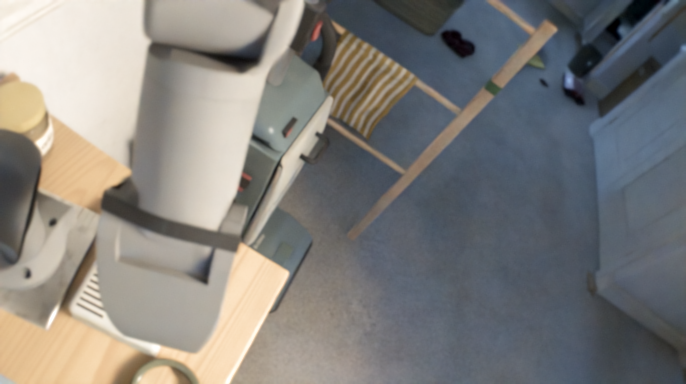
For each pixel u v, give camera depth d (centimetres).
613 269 202.2
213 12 17.5
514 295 178.7
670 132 215.9
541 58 331.2
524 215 210.4
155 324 25.9
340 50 104.6
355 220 162.6
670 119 221.7
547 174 240.6
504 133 241.6
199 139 20.4
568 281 200.0
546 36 83.1
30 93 39.4
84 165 47.1
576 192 246.0
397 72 103.1
